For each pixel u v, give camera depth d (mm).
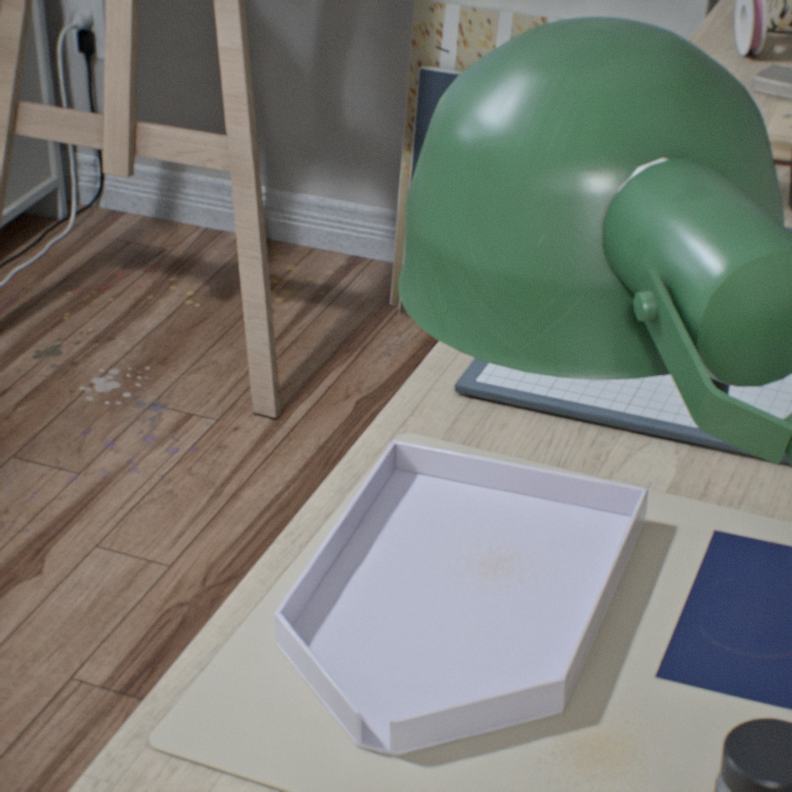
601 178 496
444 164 523
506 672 877
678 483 1026
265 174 3188
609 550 962
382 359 2860
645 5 2715
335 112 3066
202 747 837
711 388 433
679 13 2698
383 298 3037
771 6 1647
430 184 531
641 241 473
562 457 1050
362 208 3132
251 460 2611
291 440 2657
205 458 2617
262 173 3189
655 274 456
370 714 851
